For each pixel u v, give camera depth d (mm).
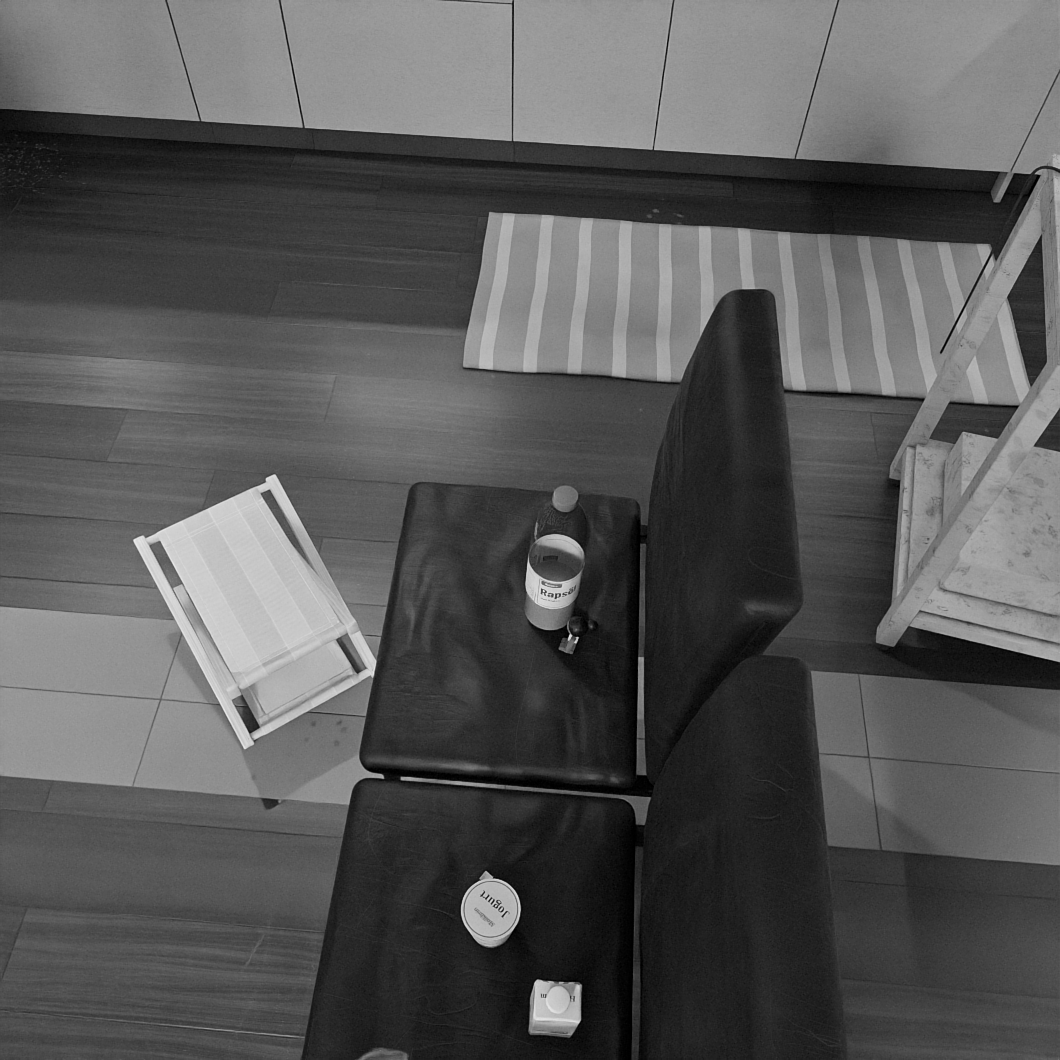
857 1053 1546
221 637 1720
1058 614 1836
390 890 1219
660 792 1110
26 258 2595
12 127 2918
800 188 2829
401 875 1230
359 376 2370
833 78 2526
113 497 2148
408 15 2480
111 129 2897
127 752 1812
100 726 1840
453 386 2356
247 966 1603
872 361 2418
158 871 1688
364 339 2443
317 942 1626
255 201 2751
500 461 2225
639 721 1865
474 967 1173
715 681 1068
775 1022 731
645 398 2345
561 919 1205
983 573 1799
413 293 2543
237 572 1788
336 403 2318
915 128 2622
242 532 1847
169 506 2136
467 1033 1132
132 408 2298
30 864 1691
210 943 1623
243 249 2632
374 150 2884
